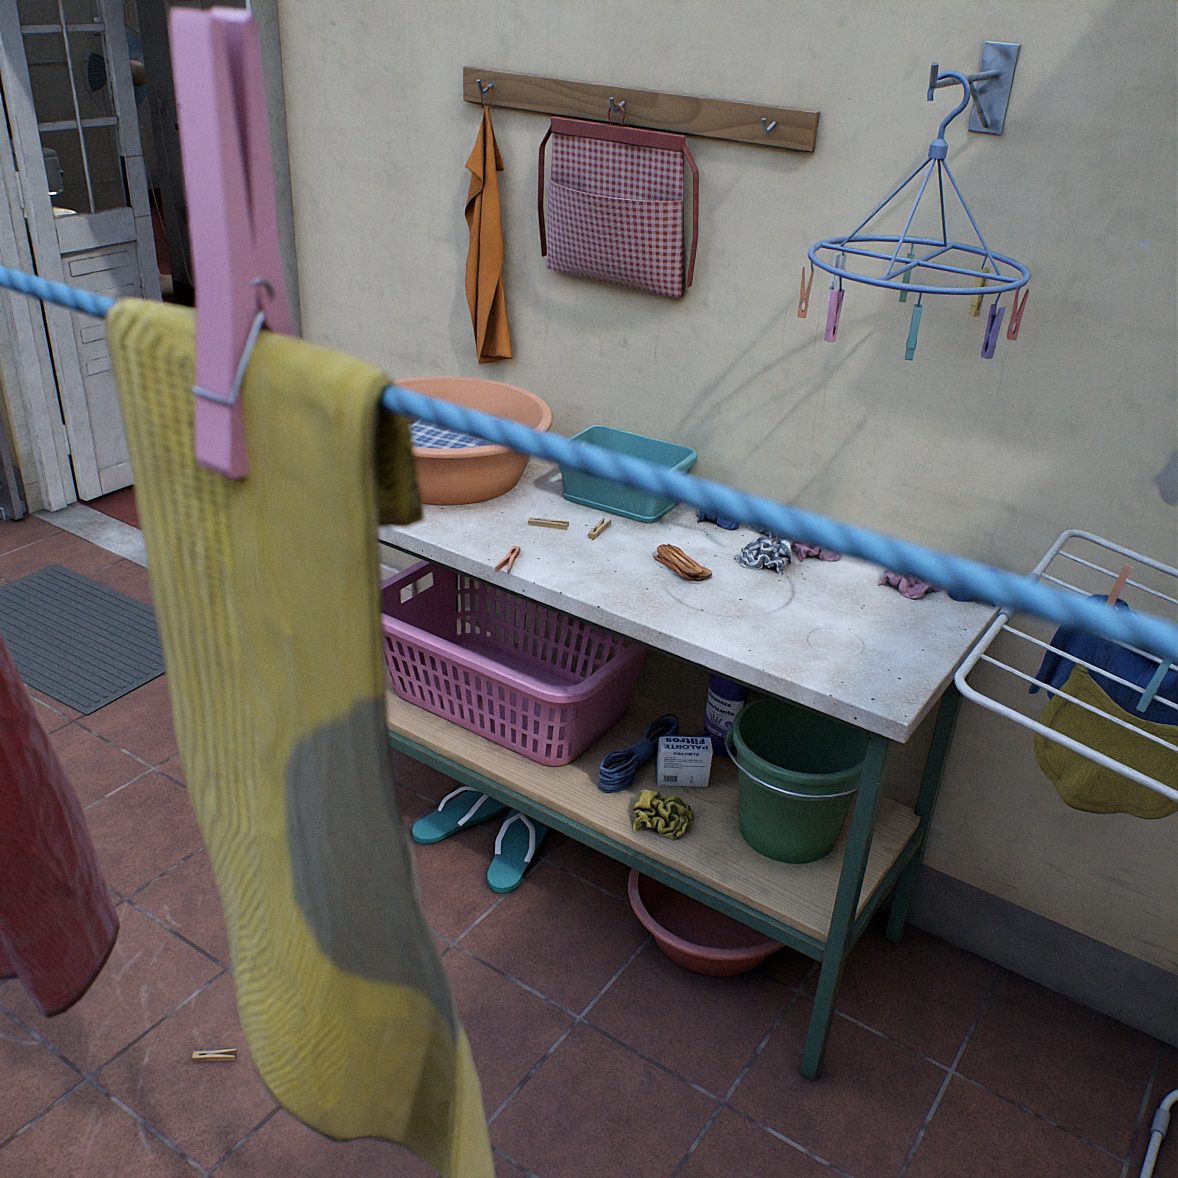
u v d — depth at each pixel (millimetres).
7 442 3686
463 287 2392
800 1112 1982
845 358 1981
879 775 1703
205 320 226
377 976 287
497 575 1949
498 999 2160
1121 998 2165
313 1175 1840
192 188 215
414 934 279
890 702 1651
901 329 1906
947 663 1749
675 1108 1977
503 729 2343
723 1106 1986
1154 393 1727
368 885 271
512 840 2515
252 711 272
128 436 259
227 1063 2011
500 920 2332
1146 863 2030
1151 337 1700
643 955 2270
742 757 2000
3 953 444
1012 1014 2188
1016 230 1747
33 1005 2097
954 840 2239
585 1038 2093
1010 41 1654
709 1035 2113
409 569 2456
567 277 2238
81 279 3598
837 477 2077
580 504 2172
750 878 2010
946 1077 2059
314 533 234
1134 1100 2036
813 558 2027
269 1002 294
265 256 223
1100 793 1516
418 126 2298
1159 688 1583
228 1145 1877
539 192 2165
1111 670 1617
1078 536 1764
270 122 2455
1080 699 1485
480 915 2342
